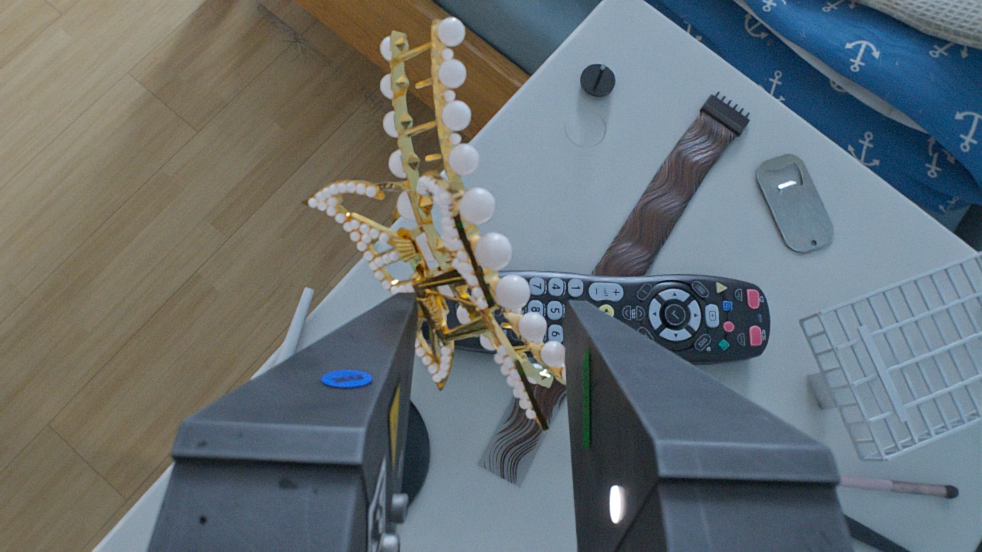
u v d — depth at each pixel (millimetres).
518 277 170
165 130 1271
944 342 416
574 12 771
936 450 443
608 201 470
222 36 1323
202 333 1187
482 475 423
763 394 445
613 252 460
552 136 479
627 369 125
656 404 108
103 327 1180
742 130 482
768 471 92
